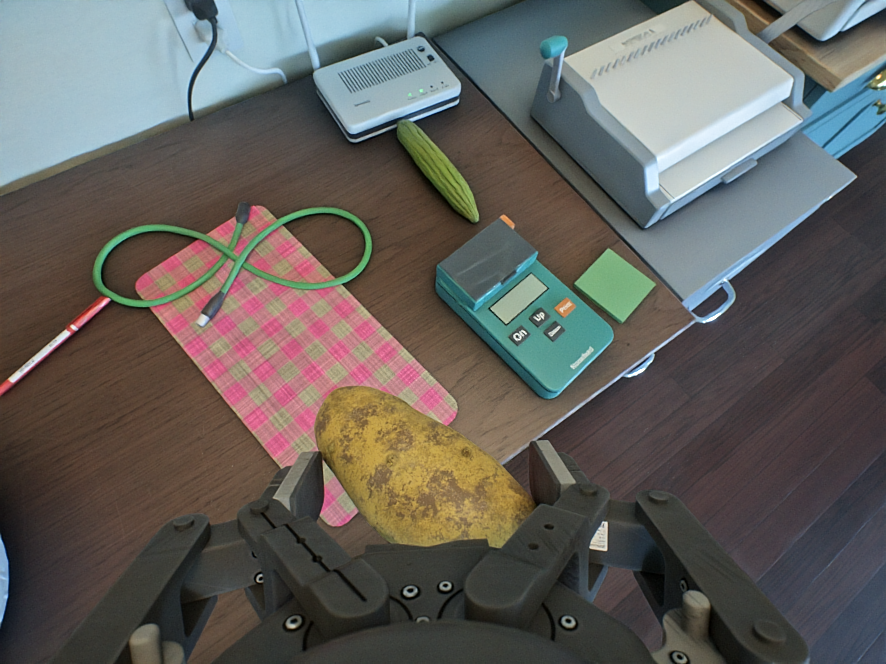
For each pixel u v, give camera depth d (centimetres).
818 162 74.2
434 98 67.6
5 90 53.6
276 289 56.7
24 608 42.5
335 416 17.9
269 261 58.2
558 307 54.4
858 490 125.6
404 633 5.7
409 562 11.1
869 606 114.4
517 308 54.1
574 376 51.4
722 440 128.8
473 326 55.5
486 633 5.8
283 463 48.7
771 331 143.6
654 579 12.9
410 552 11.5
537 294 55.0
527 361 51.7
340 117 64.9
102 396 50.5
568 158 71.2
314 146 66.4
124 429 49.3
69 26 52.4
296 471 15.9
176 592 10.9
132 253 57.7
